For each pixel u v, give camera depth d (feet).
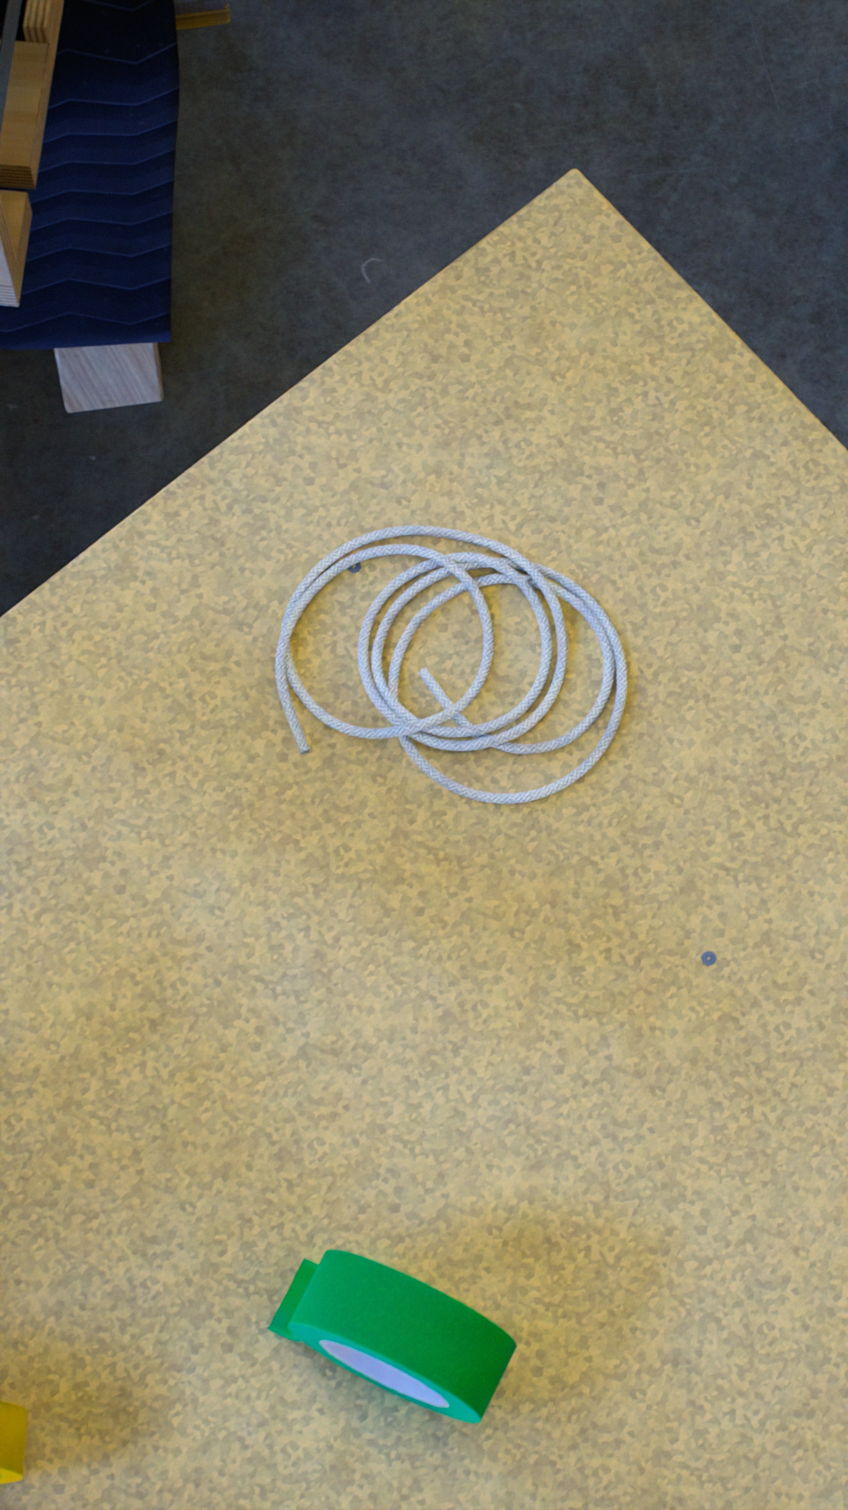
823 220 11.623
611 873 7.828
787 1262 7.565
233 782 7.887
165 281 10.978
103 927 7.784
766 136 11.716
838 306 11.529
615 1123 7.657
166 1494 7.404
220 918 7.792
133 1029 7.714
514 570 8.004
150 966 7.757
